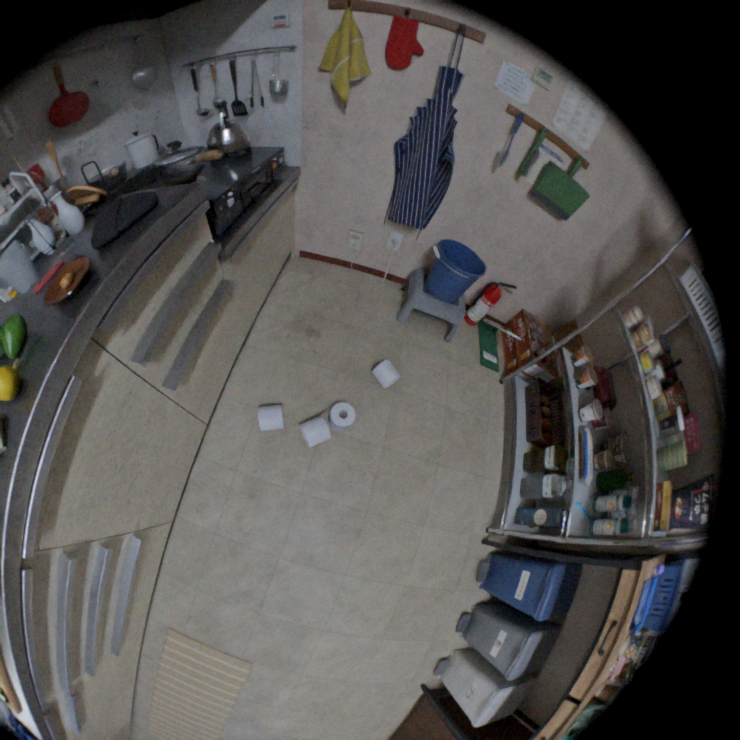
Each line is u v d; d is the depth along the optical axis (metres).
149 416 0.606
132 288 0.376
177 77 0.361
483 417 1.112
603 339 0.630
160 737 0.437
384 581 0.884
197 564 0.911
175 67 0.300
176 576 0.887
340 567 0.913
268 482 1.030
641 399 0.367
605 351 0.619
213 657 0.747
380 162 0.728
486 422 1.103
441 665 0.665
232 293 0.856
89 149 0.369
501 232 0.762
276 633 0.810
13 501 0.205
